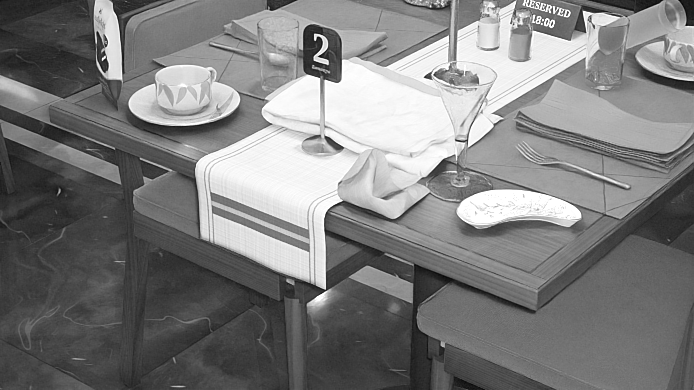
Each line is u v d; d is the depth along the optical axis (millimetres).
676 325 2117
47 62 4301
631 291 2200
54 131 3854
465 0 2614
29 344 2916
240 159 2003
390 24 2493
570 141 2052
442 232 1818
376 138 2016
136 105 2139
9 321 2994
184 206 2464
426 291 2392
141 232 2546
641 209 1884
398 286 3128
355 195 1860
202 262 2462
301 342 2393
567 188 1926
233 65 2319
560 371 2026
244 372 2828
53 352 2890
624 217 1856
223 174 1967
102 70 2159
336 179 1950
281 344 2919
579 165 1990
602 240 1807
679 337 2089
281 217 1920
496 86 2247
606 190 1921
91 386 2783
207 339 2935
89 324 2985
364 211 1869
